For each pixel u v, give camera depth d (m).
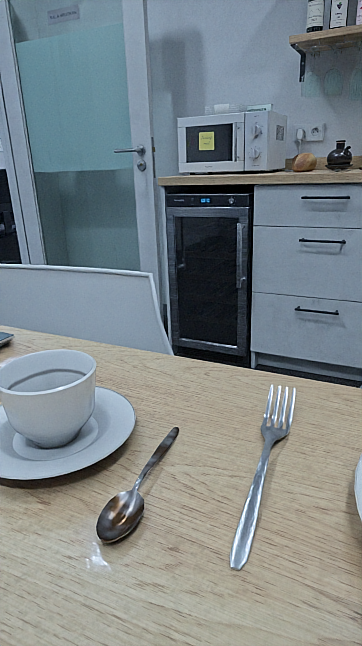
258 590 0.240
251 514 0.286
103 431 0.368
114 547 0.270
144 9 2.024
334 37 1.816
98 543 0.274
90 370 0.350
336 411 0.406
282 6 2.056
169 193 2.060
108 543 0.273
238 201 1.853
